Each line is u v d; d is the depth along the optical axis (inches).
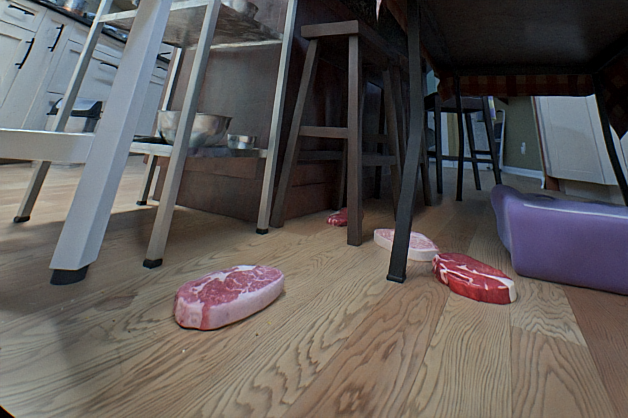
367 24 75.12
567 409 14.18
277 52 47.71
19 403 11.95
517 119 196.24
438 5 46.60
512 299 23.92
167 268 24.99
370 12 68.29
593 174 91.38
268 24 51.00
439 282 26.26
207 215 41.67
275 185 41.07
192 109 29.49
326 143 53.69
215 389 13.72
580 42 56.99
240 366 15.14
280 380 14.47
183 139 28.32
